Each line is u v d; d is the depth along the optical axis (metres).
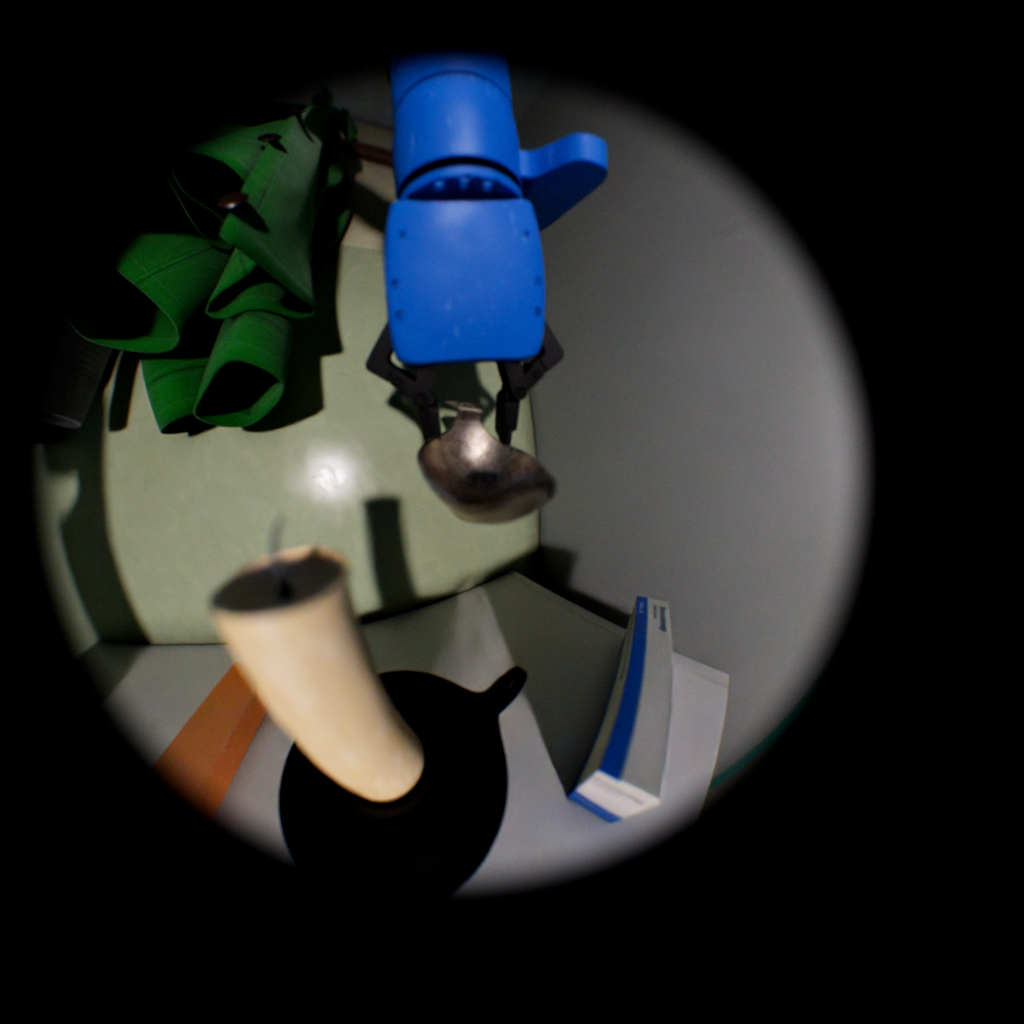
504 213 0.051
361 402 0.215
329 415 0.198
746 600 0.066
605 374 0.209
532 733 0.074
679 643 0.118
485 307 0.086
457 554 0.276
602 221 0.123
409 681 0.108
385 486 0.230
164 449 0.099
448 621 0.216
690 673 0.063
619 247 0.126
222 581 0.131
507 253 0.066
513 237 0.060
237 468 0.148
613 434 0.215
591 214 0.129
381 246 0.206
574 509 0.284
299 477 0.184
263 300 0.081
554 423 0.303
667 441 0.154
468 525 0.284
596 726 0.064
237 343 0.073
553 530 0.325
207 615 0.113
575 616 0.186
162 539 0.094
